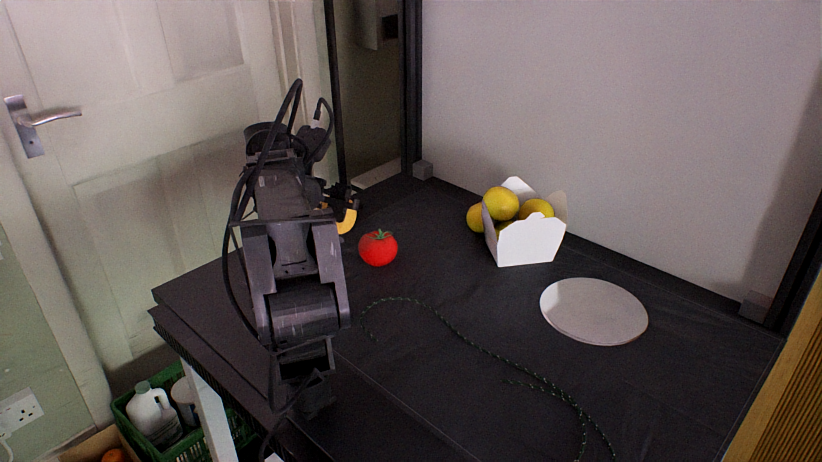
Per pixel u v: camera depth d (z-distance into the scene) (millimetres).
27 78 1366
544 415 802
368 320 975
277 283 526
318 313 517
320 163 2030
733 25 847
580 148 1112
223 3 1665
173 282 1072
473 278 1074
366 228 1228
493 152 1270
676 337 934
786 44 810
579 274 1082
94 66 1469
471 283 1061
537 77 1115
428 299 1022
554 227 1055
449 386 849
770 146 877
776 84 839
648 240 1089
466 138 1310
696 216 1004
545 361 891
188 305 1014
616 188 1092
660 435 773
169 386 1992
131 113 1579
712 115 918
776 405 1284
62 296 1509
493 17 1130
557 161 1161
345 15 1893
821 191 818
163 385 1803
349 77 2006
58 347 1569
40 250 1425
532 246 1081
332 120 814
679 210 1021
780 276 944
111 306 1746
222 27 1690
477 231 1184
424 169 1400
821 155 835
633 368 877
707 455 746
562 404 819
